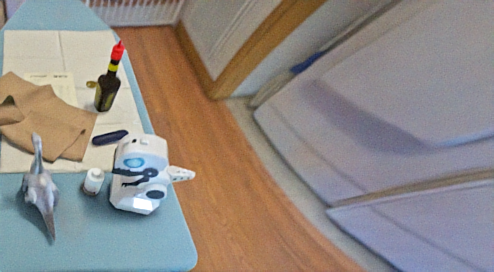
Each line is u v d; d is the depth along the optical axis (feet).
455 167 4.269
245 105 6.310
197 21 6.906
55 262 1.447
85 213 1.605
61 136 1.853
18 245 1.488
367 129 4.659
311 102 5.138
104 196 1.671
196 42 6.908
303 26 5.373
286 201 5.003
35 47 2.444
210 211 4.857
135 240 1.528
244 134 5.849
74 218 1.585
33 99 1.999
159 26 7.969
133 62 7.069
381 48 4.574
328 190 4.933
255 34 5.359
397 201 4.382
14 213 1.589
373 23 4.834
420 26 4.428
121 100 2.113
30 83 2.172
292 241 4.633
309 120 5.134
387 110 4.431
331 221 4.854
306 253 4.546
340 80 4.770
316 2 5.052
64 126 1.872
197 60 6.816
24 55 2.377
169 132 5.826
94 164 1.782
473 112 4.108
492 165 4.163
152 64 7.047
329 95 4.979
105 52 2.433
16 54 2.380
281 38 5.383
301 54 5.814
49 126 1.893
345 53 4.946
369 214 4.536
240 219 4.796
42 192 1.447
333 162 4.881
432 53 4.320
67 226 1.557
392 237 4.446
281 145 5.478
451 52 4.251
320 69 5.119
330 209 4.804
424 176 4.377
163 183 1.402
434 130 4.219
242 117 6.112
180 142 5.687
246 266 4.372
